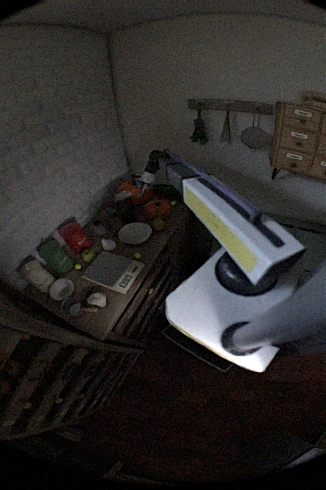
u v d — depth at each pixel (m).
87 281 0.765
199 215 0.475
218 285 0.401
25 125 0.501
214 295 0.381
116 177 1.250
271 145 0.865
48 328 0.335
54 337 0.352
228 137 0.928
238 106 0.735
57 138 0.691
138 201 1.175
